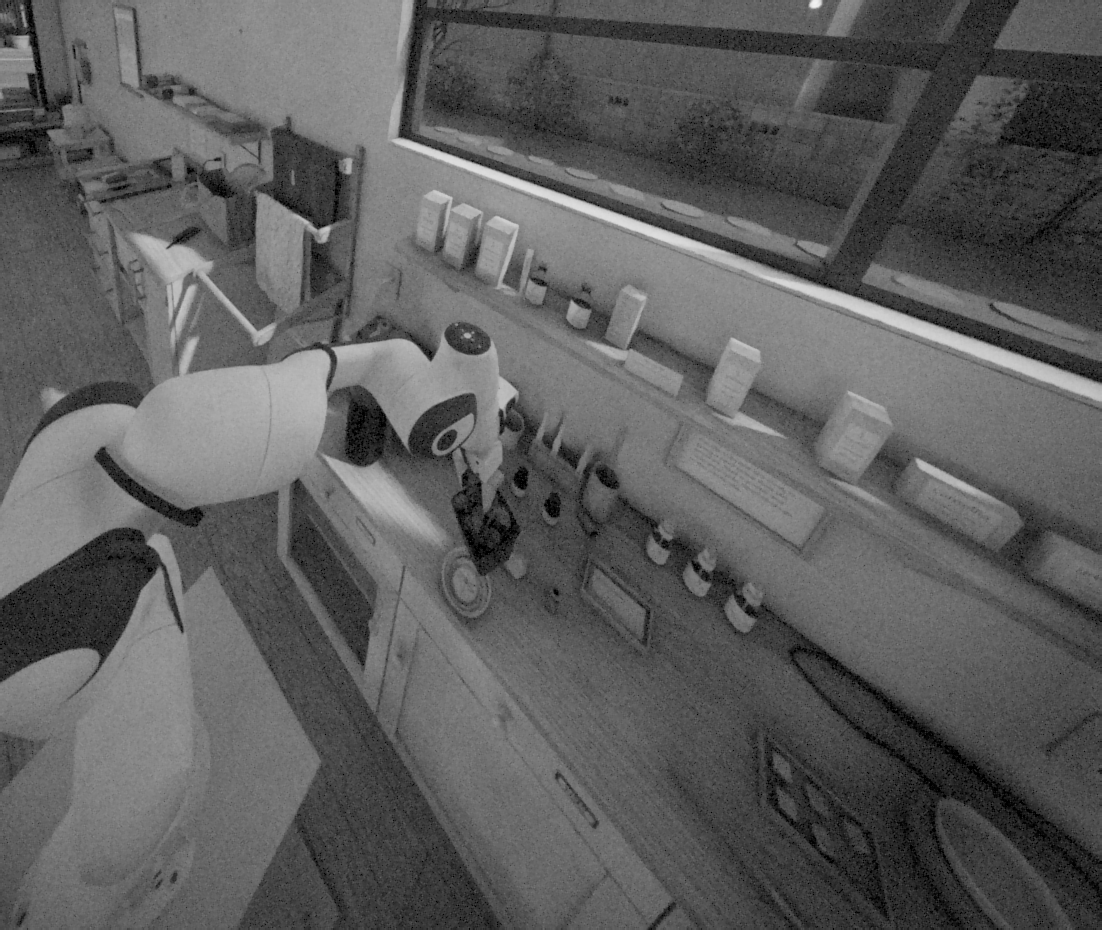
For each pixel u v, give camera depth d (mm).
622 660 673
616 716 616
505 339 1063
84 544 283
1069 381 516
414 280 1260
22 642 244
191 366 1611
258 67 1688
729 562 789
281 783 566
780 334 681
